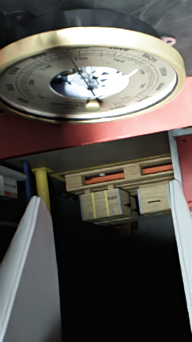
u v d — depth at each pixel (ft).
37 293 0.437
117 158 12.197
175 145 7.444
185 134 5.319
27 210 0.456
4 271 0.405
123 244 23.725
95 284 18.278
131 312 22.716
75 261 16.665
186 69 1.172
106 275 20.094
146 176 12.828
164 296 23.429
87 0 0.828
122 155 11.973
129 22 0.877
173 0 0.866
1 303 0.381
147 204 13.550
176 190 0.459
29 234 0.436
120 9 0.870
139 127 1.221
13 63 0.820
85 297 17.116
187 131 5.315
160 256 23.682
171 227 23.764
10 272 0.403
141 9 0.880
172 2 0.872
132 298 23.639
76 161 11.908
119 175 13.414
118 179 13.507
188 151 5.321
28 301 0.414
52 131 1.255
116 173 13.895
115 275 19.775
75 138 1.243
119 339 20.661
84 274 17.306
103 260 20.187
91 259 18.259
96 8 0.856
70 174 13.156
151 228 23.909
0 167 9.963
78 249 17.050
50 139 1.253
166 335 23.201
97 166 12.723
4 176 10.519
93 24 0.839
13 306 0.383
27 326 0.408
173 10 0.899
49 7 0.832
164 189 13.505
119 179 13.527
